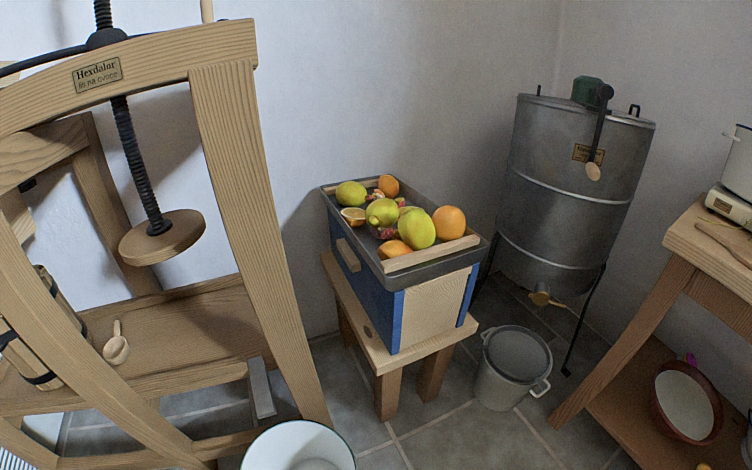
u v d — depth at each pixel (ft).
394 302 1.657
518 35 2.751
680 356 2.087
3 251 0.687
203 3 1.290
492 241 3.047
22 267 0.798
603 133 1.683
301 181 2.701
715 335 1.792
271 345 1.505
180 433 1.859
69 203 1.797
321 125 2.503
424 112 2.840
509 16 2.580
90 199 1.722
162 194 2.189
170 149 2.048
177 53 1.060
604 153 1.737
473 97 2.971
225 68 0.799
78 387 1.083
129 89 1.035
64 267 1.989
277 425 2.026
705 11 1.178
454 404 2.919
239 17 1.762
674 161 2.112
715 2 1.029
